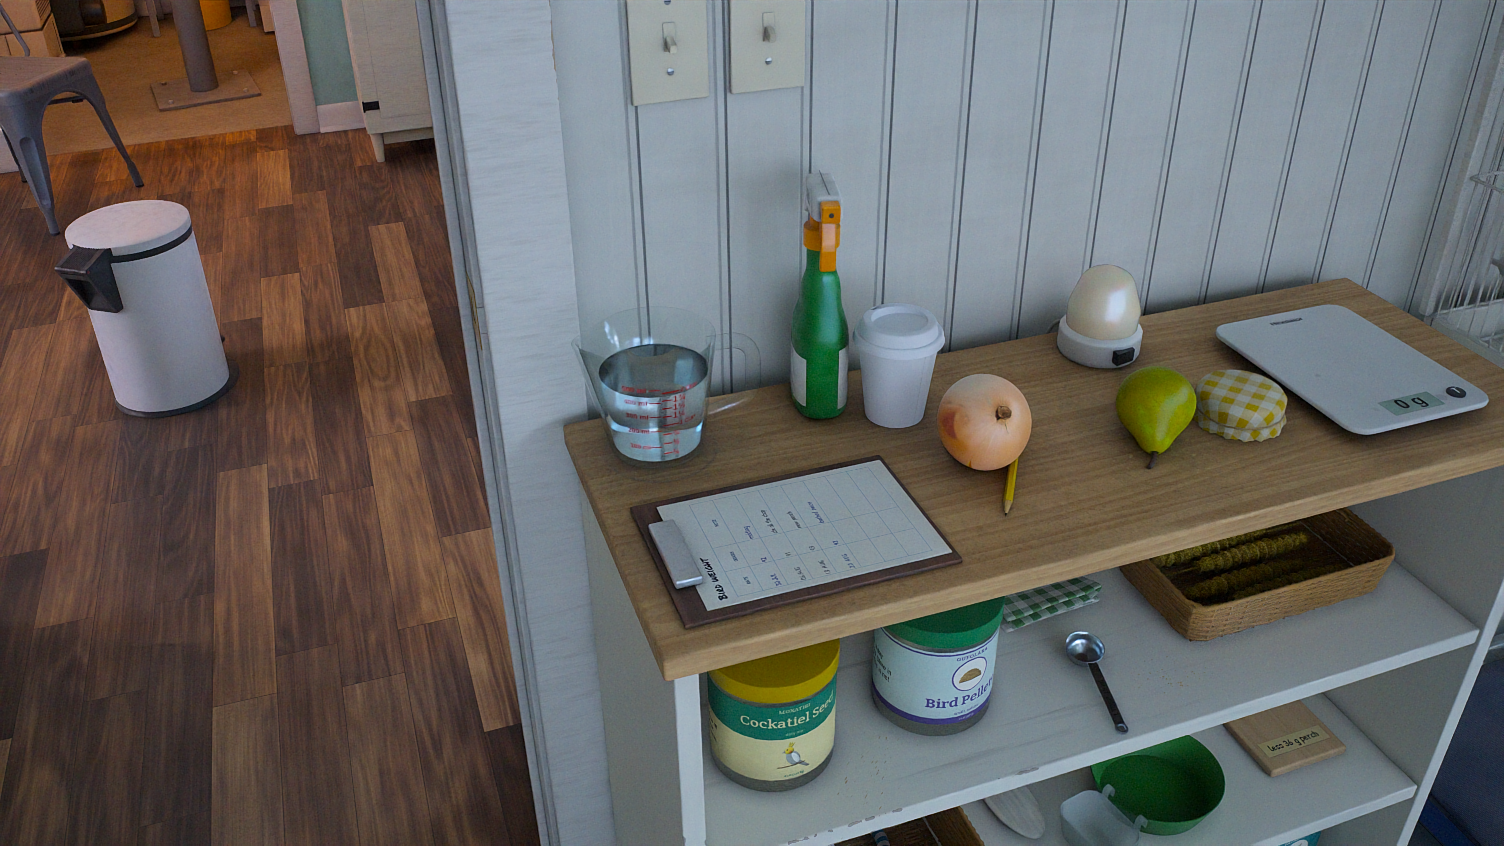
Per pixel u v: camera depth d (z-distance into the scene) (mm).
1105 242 1336
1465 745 1713
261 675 2113
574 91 1059
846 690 1235
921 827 1382
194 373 2826
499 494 1276
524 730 1468
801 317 1140
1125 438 1143
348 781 1913
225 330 3191
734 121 1122
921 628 1114
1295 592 1288
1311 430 1151
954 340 1333
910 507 1046
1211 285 1420
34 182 3665
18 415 2844
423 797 1886
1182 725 1193
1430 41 1351
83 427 2797
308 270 3494
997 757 1158
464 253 1143
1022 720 1198
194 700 2062
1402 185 1445
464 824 1842
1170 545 1027
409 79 4077
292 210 3872
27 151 3633
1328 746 1463
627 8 1034
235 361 3037
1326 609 1329
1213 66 1269
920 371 1126
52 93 3685
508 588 1357
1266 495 1064
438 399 2887
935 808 1124
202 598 2286
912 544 1004
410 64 4054
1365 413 1142
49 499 2558
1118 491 1072
